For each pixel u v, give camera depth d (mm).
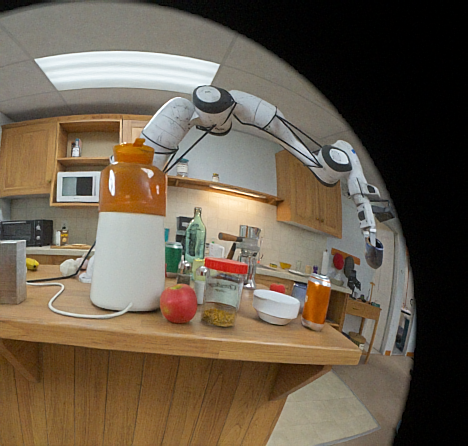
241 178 2193
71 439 844
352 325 2365
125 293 504
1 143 2142
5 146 2150
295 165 1739
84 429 821
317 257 2249
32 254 2212
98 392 766
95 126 2112
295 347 397
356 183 360
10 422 866
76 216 2602
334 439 1177
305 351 395
